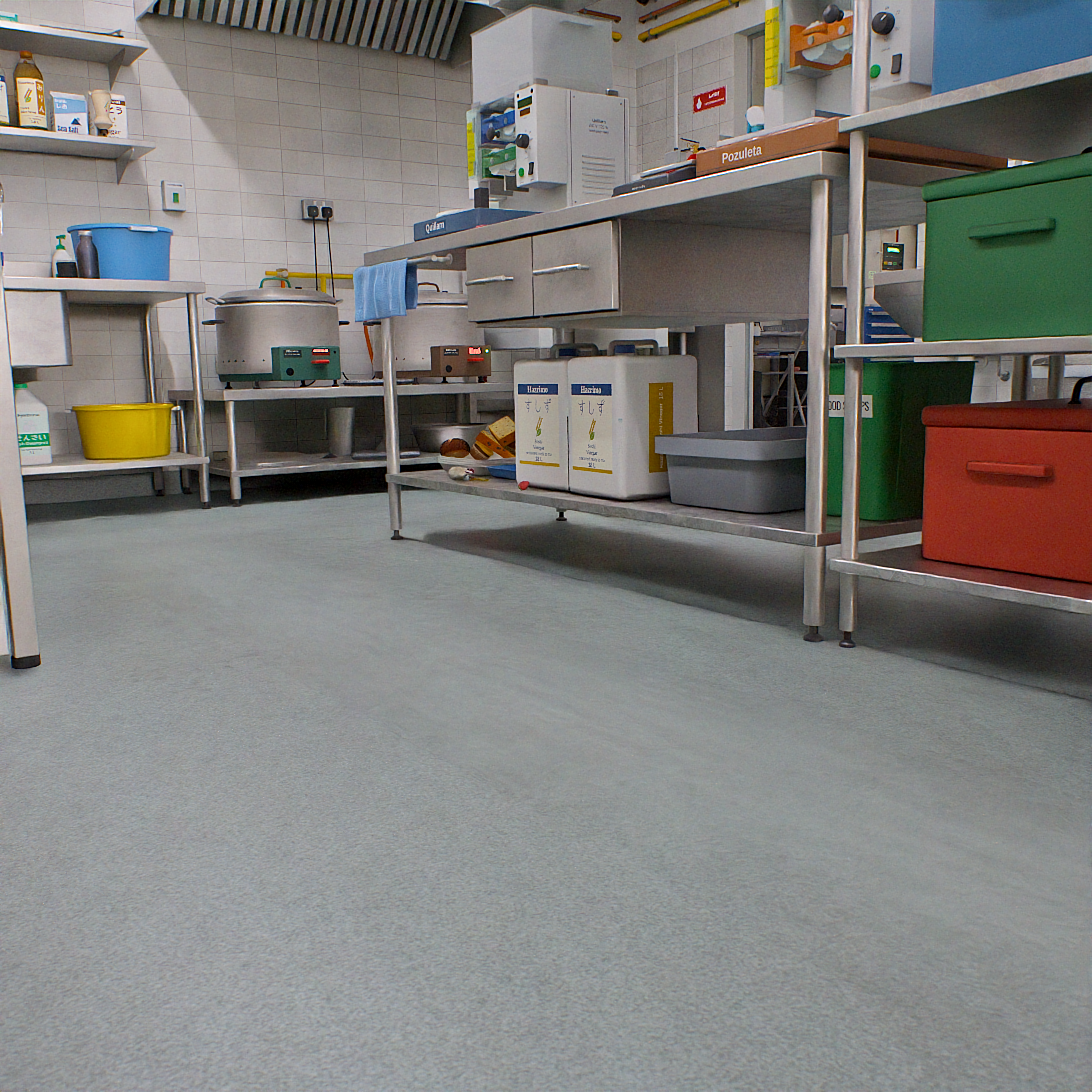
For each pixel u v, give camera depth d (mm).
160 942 991
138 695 1768
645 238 2371
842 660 1889
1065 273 1652
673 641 2045
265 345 4422
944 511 1882
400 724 1594
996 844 1157
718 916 1017
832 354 8742
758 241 2559
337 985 916
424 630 2174
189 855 1171
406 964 946
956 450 1850
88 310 4575
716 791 1317
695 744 1483
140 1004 894
